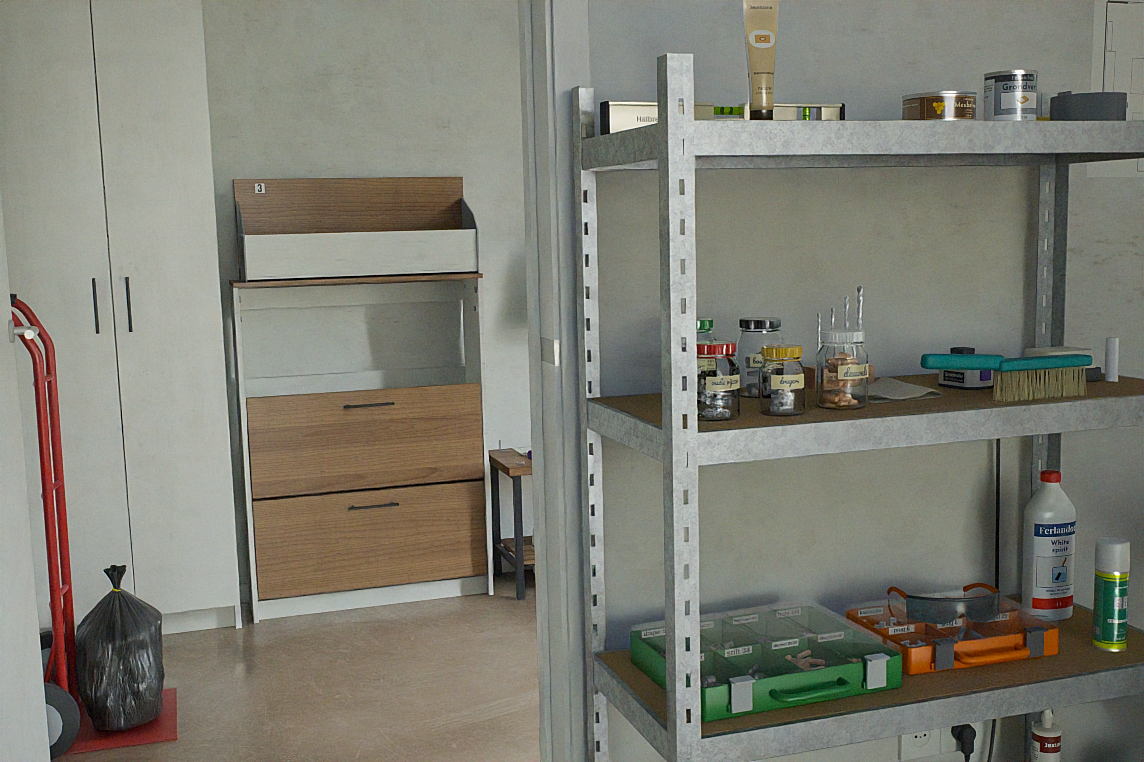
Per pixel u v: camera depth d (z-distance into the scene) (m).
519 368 4.397
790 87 2.030
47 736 2.877
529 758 2.900
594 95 1.927
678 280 1.558
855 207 2.095
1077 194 2.233
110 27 3.563
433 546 4.111
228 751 2.983
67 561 3.230
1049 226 2.174
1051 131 1.708
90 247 3.619
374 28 4.097
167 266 3.692
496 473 4.361
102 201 3.614
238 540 4.162
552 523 2.033
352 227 4.085
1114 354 1.961
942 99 1.719
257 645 3.743
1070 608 2.095
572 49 1.895
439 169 4.221
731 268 2.037
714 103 1.992
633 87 1.946
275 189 3.988
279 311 4.112
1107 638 1.939
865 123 1.616
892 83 2.088
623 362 1.997
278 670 3.525
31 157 3.540
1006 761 2.340
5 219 3.539
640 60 1.944
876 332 2.137
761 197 2.038
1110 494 2.339
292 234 3.845
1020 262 2.212
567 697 2.039
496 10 4.216
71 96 3.554
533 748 2.955
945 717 1.773
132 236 3.651
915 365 2.170
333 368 4.191
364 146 4.133
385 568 4.069
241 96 3.992
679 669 1.626
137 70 3.600
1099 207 2.251
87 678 3.027
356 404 3.973
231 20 3.954
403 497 4.059
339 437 3.969
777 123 1.577
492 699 3.268
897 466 2.184
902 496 2.195
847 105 2.067
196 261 3.716
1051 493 2.068
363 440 3.994
